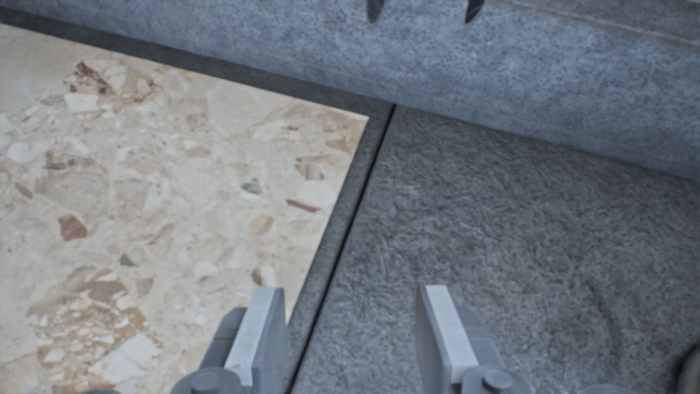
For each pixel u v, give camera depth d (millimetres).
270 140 293
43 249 261
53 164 286
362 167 286
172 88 313
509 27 233
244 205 272
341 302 247
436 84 281
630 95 243
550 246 261
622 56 226
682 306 245
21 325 241
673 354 233
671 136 256
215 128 298
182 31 314
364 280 253
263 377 96
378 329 241
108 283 251
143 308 245
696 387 217
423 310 117
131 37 337
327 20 266
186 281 252
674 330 239
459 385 92
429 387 109
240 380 87
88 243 262
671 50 215
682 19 216
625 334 238
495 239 263
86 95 311
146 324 241
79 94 312
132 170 284
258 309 113
